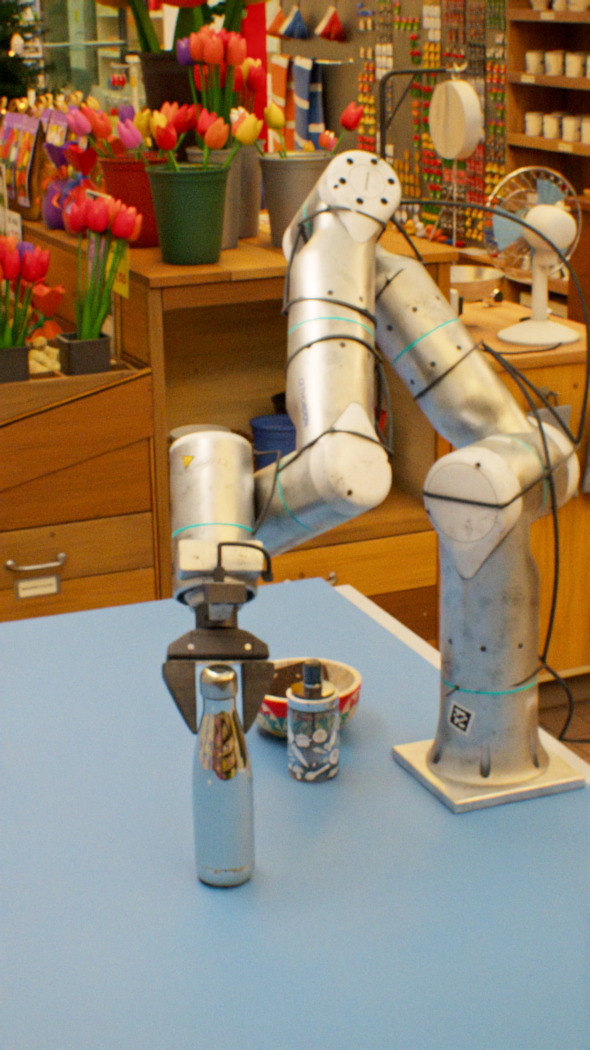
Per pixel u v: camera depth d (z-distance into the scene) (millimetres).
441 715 2285
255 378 4406
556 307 7590
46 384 3622
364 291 2169
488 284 4291
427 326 2245
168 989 1834
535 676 2256
